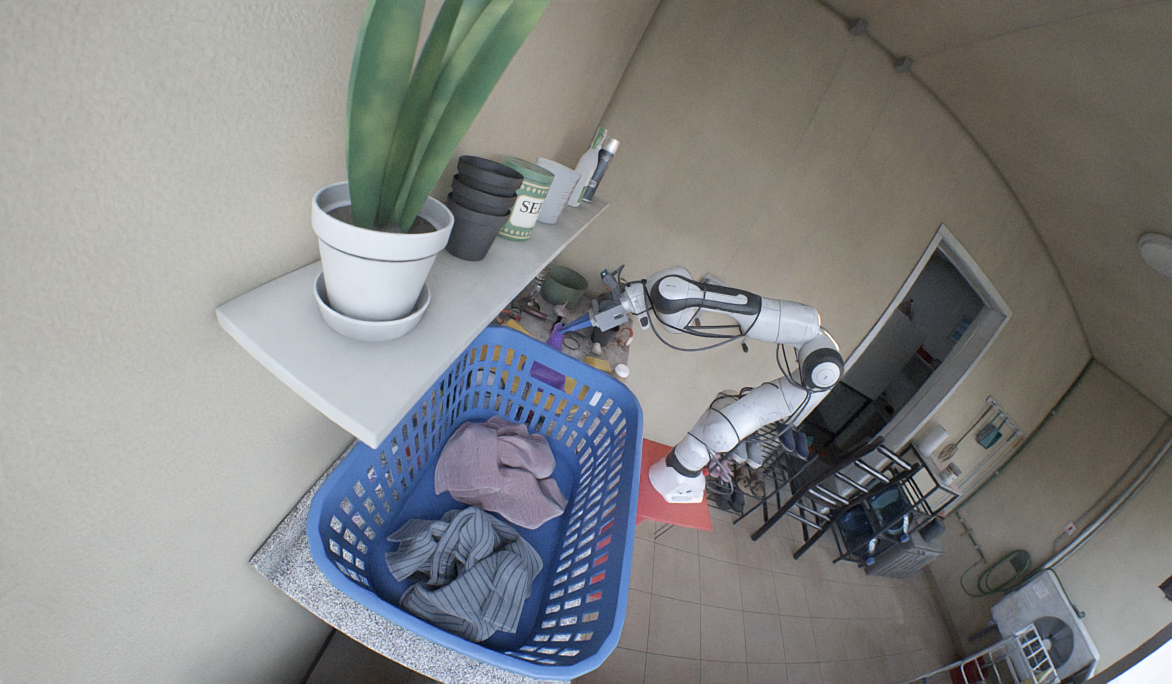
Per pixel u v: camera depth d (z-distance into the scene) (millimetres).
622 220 1510
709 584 1443
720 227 1444
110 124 56
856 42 950
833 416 3495
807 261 1426
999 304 1220
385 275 225
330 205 233
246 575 266
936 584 1704
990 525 1523
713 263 1520
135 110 68
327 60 185
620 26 826
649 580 1375
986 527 1552
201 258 158
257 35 118
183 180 120
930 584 1761
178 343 153
